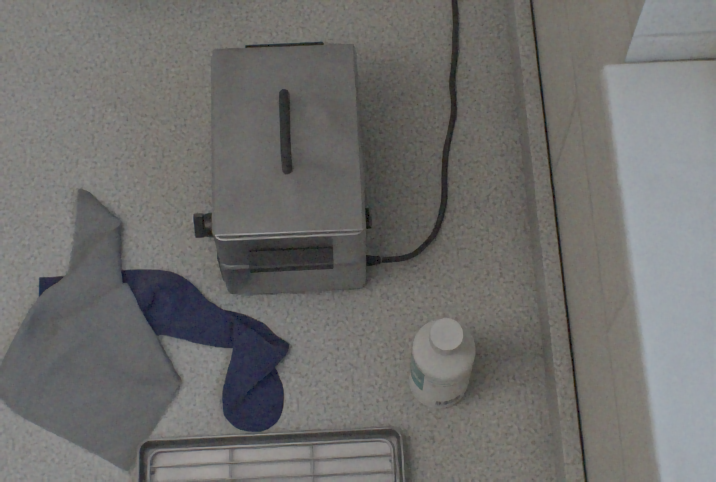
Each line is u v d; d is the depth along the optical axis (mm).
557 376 1296
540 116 1405
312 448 1314
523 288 1395
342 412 1343
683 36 993
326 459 1320
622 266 1065
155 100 1477
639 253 959
